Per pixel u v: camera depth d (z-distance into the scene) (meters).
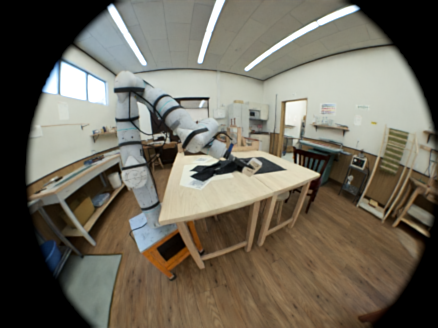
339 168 1.872
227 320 0.377
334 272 0.543
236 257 0.845
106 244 0.686
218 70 2.744
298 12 0.523
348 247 0.702
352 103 1.265
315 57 1.459
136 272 0.566
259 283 0.618
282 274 0.660
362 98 1.045
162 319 0.311
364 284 0.322
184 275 0.657
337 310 0.269
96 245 0.616
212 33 1.174
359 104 1.143
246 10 0.667
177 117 0.368
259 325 0.336
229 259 0.827
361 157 1.149
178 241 0.668
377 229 0.723
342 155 1.761
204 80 2.774
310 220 1.176
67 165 0.642
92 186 1.170
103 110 1.402
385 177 0.951
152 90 0.309
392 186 0.826
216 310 0.438
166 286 0.541
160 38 1.013
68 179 0.471
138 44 0.938
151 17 0.510
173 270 0.678
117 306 0.256
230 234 1.088
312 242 0.889
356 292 0.307
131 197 1.574
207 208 0.463
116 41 0.608
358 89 1.043
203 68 2.546
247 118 3.368
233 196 0.548
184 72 2.434
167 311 0.372
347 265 0.546
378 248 0.516
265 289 0.569
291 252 0.837
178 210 0.441
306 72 1.911
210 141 0.523
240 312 0.427
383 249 0.470
